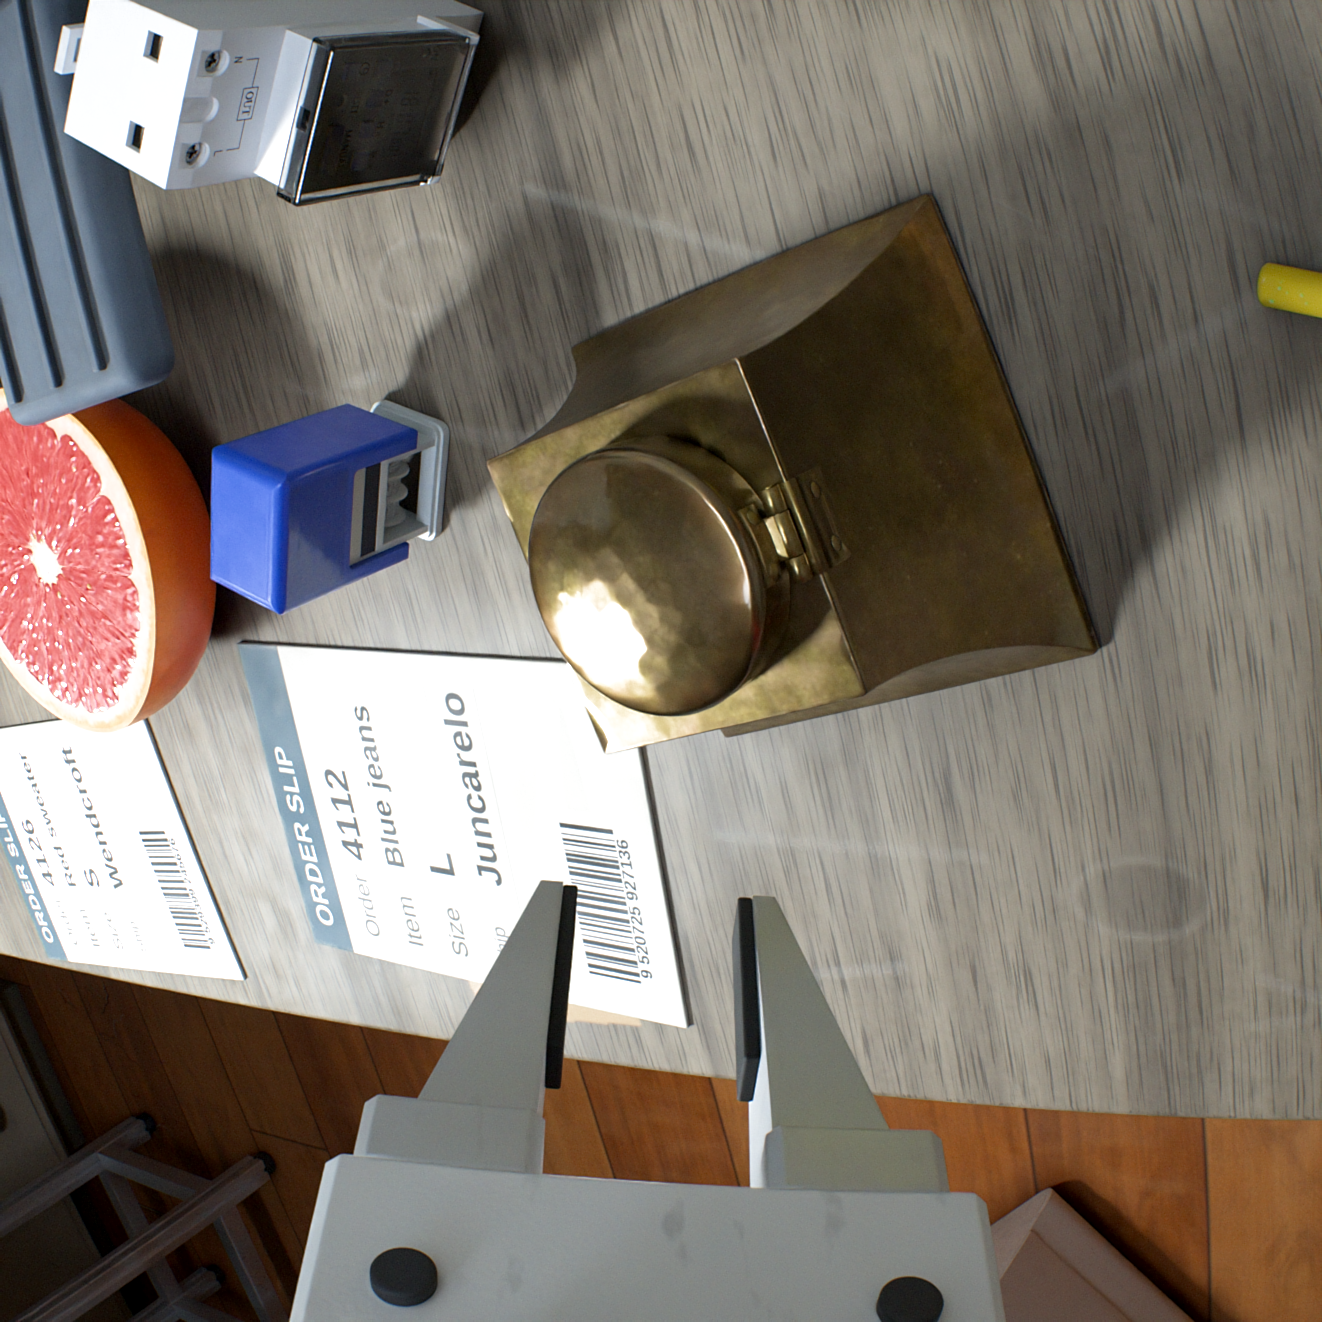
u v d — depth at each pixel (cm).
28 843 59.6
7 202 34.5
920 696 33.6
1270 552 27.9
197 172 29.3
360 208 38.1
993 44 27.6
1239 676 29.1
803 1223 13.6
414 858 45.1
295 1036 214.4
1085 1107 34.7
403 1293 12.3
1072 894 33.0
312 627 44.5
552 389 36.6
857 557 27.4
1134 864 31.9
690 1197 13.8
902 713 34.1
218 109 28.7
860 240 29.9
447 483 39.5
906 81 28.9
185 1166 252.6
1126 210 27.3
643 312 34.4
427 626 41.7
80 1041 259.1
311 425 37.0
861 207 30.5
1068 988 33.9
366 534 37.7
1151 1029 32.9
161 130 28.6
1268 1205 131.7
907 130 29.3
